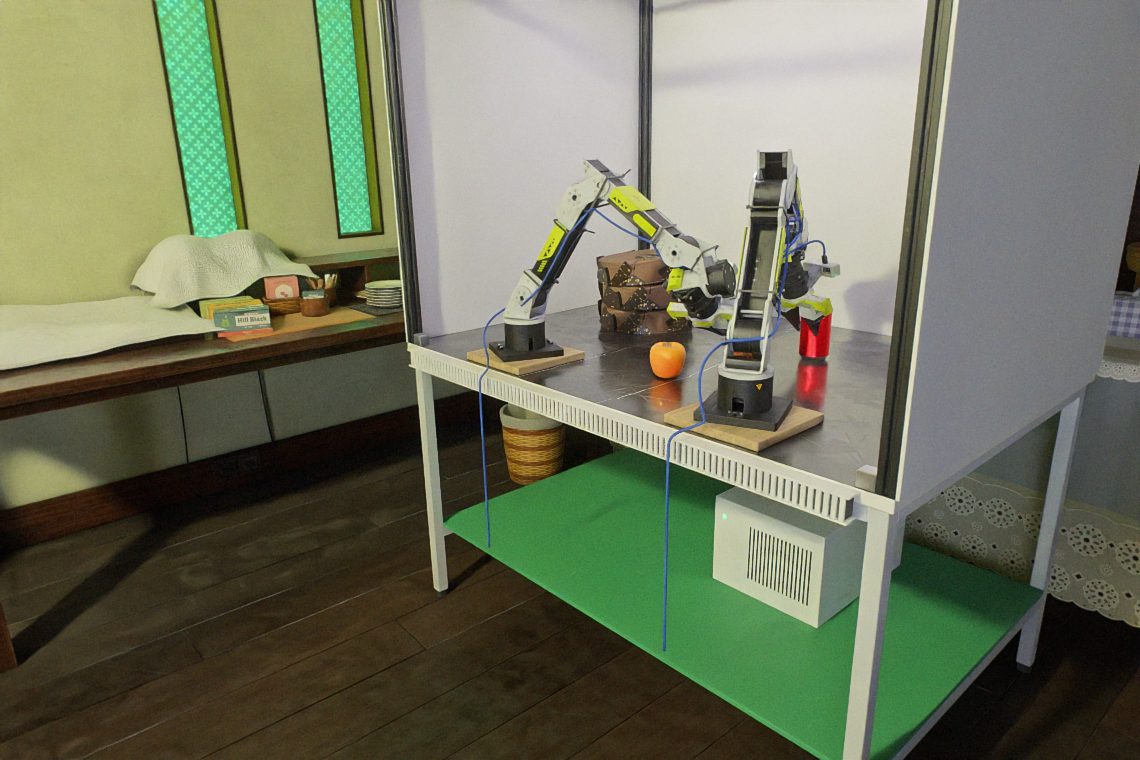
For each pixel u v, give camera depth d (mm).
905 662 1505
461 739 1643
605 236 2353
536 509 2179
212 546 2481
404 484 2912
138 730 1689
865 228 1908
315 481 2954
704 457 1247
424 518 2637
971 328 1078
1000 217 1064
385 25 1726
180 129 2619
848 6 1822
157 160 2528
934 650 1539
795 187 1393
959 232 984
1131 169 1443
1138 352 1725
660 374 1595
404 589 2211
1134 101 1366
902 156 1803
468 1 1878
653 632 1616
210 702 1771
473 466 3061
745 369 1287
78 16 2310
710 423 1295
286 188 2820
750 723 1670
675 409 1419
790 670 1490
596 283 2369
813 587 1600
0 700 1795
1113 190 1394
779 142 2034
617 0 2190
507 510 2177
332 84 2923
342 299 2766
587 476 2391
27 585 2276
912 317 968
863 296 1950
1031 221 1148
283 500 2798
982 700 1723
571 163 2203
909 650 1541
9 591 2246
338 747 1629
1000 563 1935
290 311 2508
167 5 2518
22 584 2282
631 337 1963
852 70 1848
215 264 2465
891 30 1761
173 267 2392
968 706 1706
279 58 2709
